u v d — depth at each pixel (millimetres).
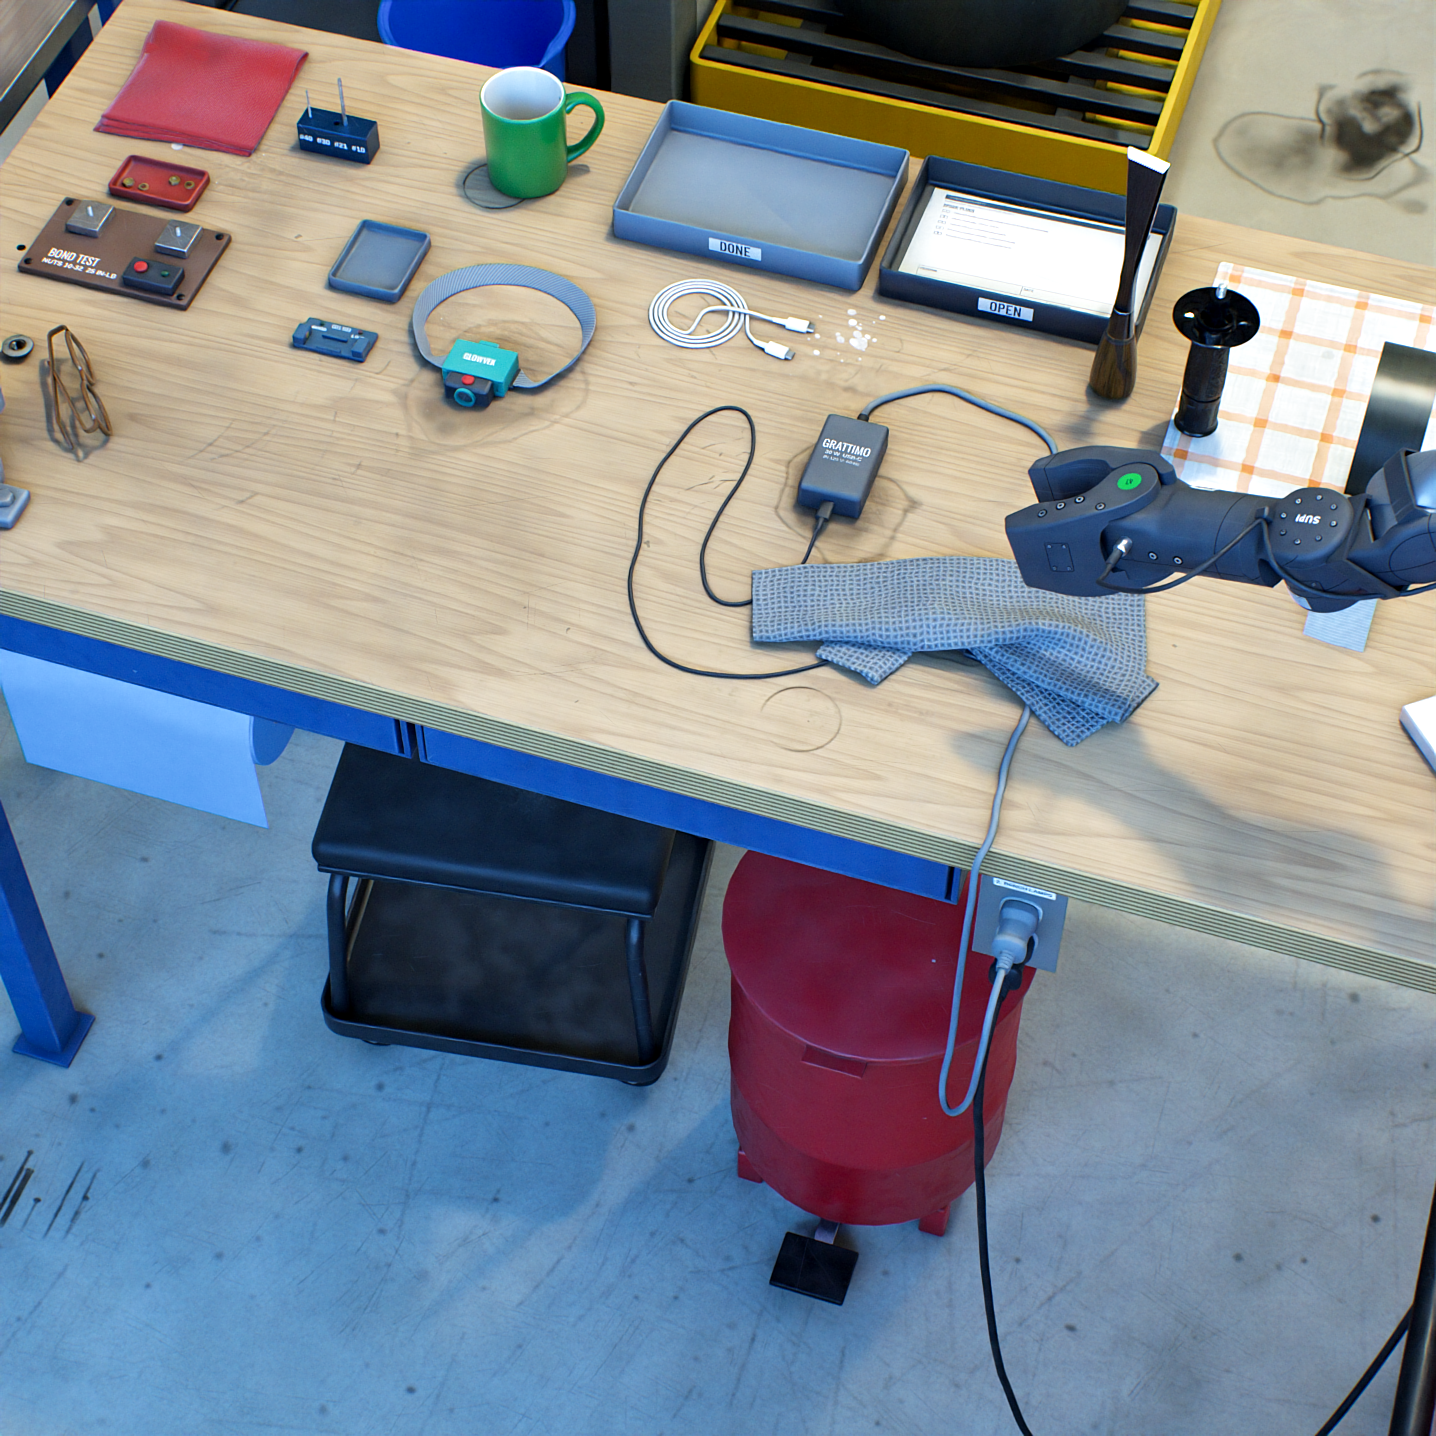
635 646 2223
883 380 2409
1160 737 2162
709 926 3131
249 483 2337
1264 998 3068
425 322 2455
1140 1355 2803
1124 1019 3052
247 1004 3070
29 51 2683
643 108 2638
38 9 2680
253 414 2387
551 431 2373
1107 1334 2818
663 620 2240
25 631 2396
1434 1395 1781
